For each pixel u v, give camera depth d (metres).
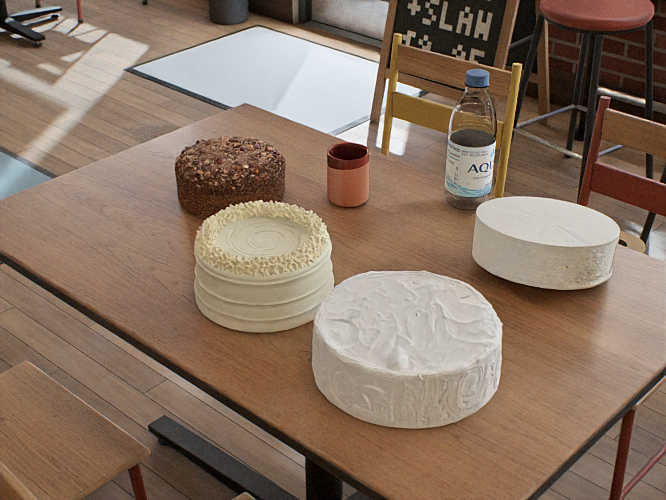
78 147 3.960
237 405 1.470
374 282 1.571
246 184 1.890
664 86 3.935
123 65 4.719
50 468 1.765
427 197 1.994
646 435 2.516
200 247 1.616
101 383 2.703
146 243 1.848
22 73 4.639
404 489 1.311
